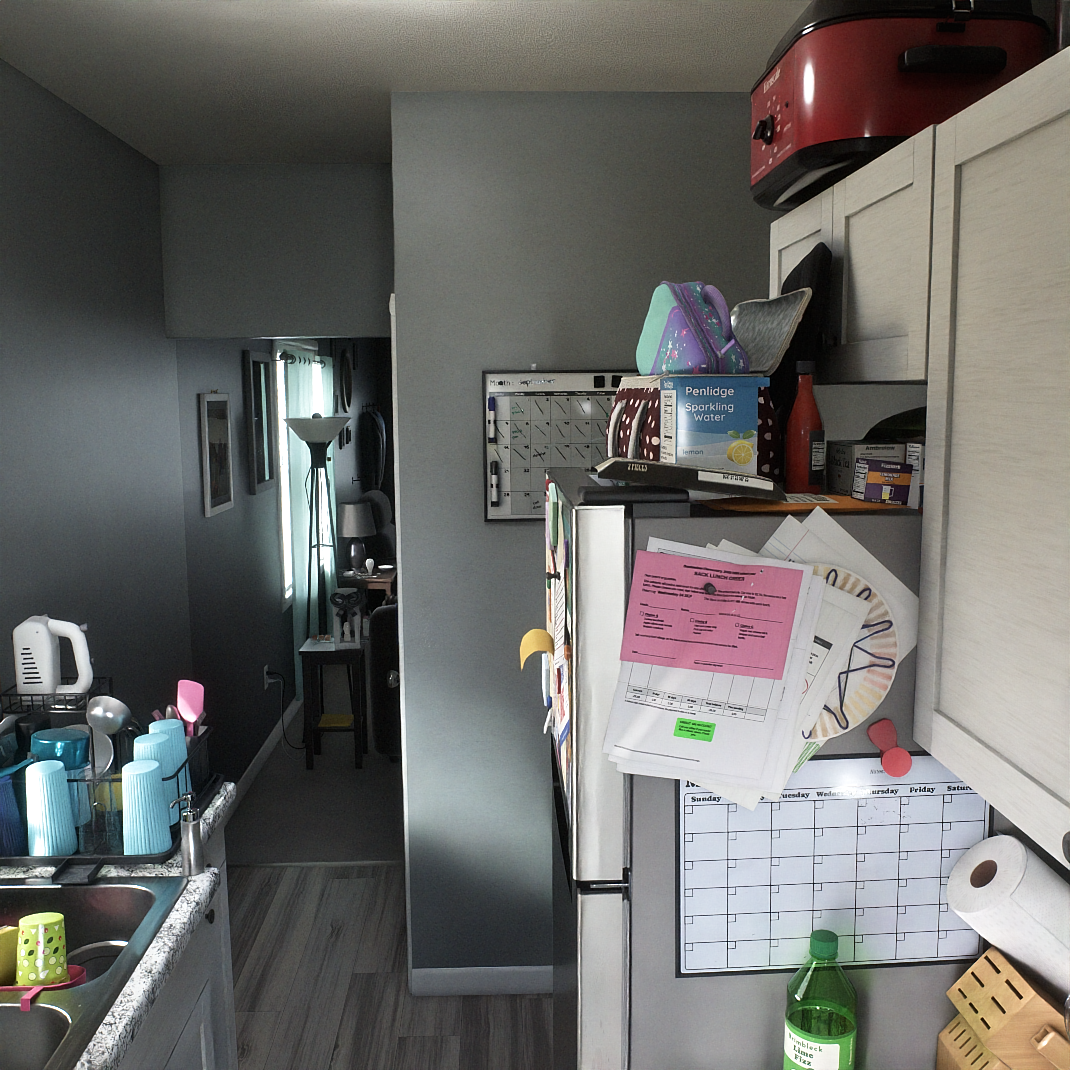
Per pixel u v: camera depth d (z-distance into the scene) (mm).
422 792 3157
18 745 2221
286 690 5946
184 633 4024
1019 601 1079
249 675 5068
